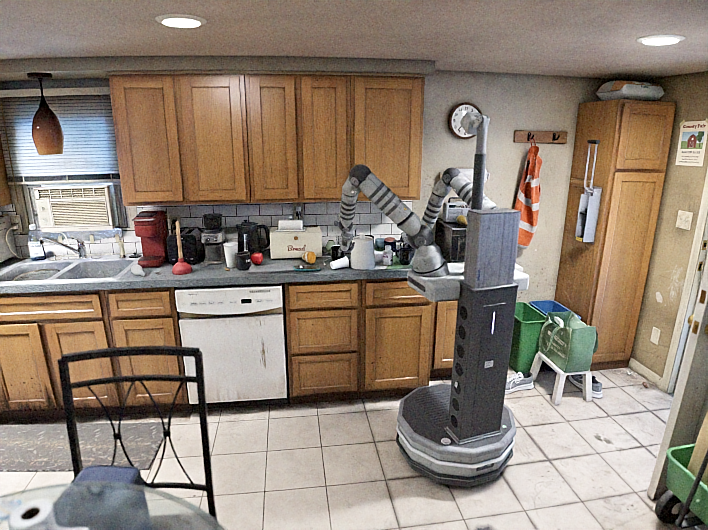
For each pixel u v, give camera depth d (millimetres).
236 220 3051
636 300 3162
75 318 2481
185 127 2544
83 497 1181
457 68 2876
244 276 2523
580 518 1996
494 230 1886
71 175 2781
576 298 3296
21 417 2679
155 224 2643
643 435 2565
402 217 2014
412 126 2724
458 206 3013
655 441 2508
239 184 2678
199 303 2518
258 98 2556
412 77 2662
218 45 2145
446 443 2139
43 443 2458
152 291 2488
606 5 1406
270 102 2578
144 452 2421
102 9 1469
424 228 2047
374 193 1998
